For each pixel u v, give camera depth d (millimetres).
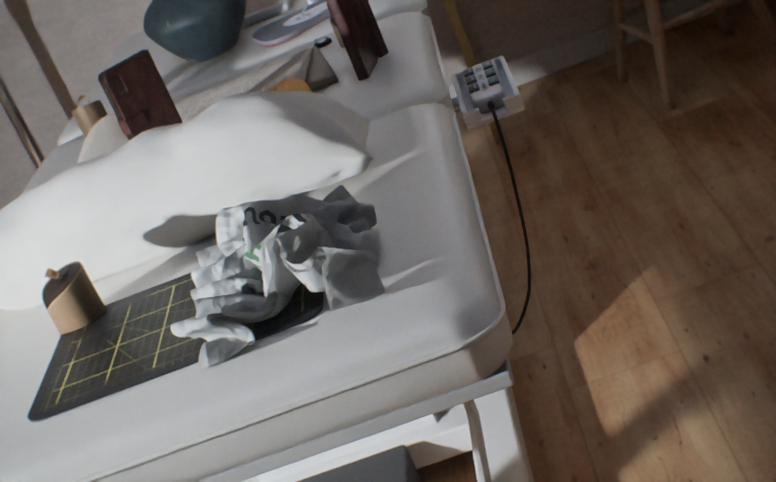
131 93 1690
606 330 2159
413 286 1119
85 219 1380
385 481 1815
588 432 1913
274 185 1378
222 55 2260
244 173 1365
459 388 1073
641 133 2868
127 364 1190
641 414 1904
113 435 1086
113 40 3386
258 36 2244
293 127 1354
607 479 1795
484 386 1071
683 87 3024
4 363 1315
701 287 2169
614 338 2126
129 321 1285
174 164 1369
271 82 1871
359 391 1058
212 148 1361
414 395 1063
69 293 1301
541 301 2336
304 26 2188
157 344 1206
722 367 1935
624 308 2202
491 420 1882
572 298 2303
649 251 2354
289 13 2370
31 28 3361
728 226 2327
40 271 1400
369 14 1826
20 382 1253
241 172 1364
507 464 1768
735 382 1888
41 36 3371
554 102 3263
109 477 1080
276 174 1369
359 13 1803
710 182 2516
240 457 1079
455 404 1077
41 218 1390
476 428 1217
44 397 1193
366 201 1347
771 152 2535
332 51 1987
